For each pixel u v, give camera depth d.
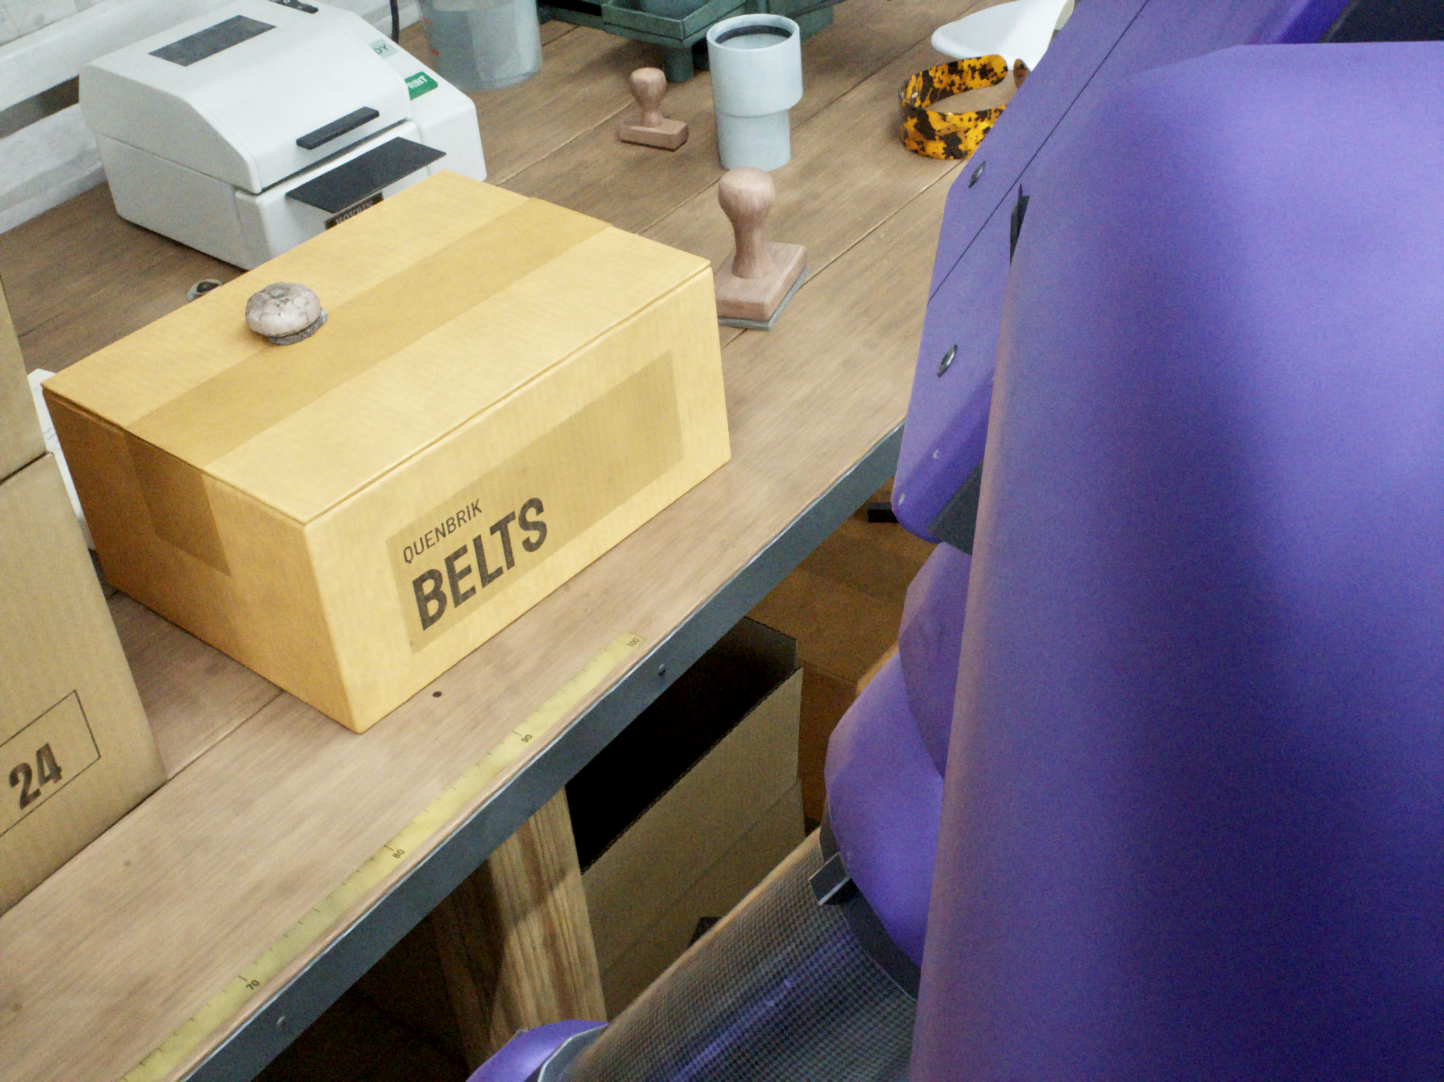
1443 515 0.136
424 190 1.275
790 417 1.294
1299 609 0.129
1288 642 0.126
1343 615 0.128
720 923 0.557
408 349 1.110
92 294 1.502
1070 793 0.124
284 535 0.999
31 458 0.911
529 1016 1.188
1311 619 0.128
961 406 0.341
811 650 1.851
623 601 1.147
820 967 0.508
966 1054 0.115
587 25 1.869
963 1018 0.118
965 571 0.440
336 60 1.497
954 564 0.447
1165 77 0.208
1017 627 0.145
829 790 0.489
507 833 1.042
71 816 0.994
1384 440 0.143
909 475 0.351
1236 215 0.174
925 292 1.416
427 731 1.066
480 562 1.094
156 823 1.022
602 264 1.176
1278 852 0.112
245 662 1.115
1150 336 0.163
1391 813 0.113
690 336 1.178
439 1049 1.761
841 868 0.485
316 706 1.081
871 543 1.980
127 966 0.942
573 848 1.172
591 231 1.211
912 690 0.449
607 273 1.167
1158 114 0.197
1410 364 0.151
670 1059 0.550
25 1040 0.910
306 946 0.945
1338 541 0.134
